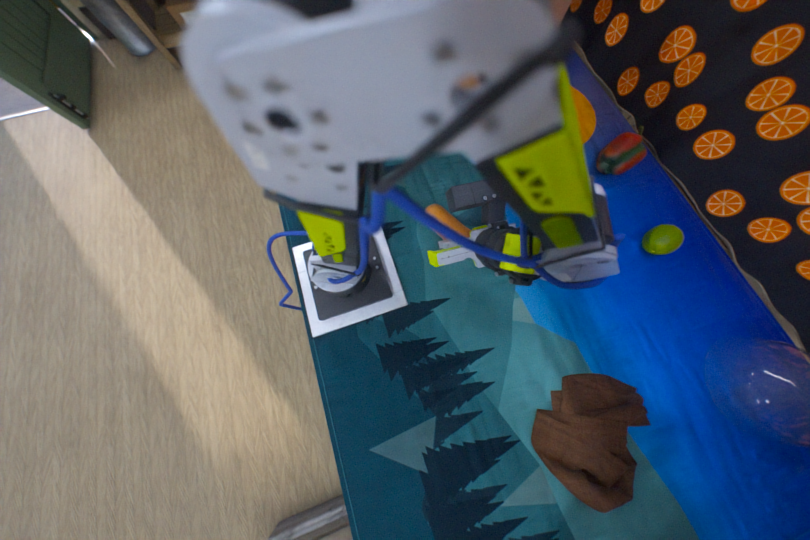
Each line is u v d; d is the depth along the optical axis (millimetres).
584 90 626
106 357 1235
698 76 466
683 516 378
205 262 1384
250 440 1143
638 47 543
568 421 397
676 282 484
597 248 185
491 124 79
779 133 406
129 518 1055
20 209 1460
